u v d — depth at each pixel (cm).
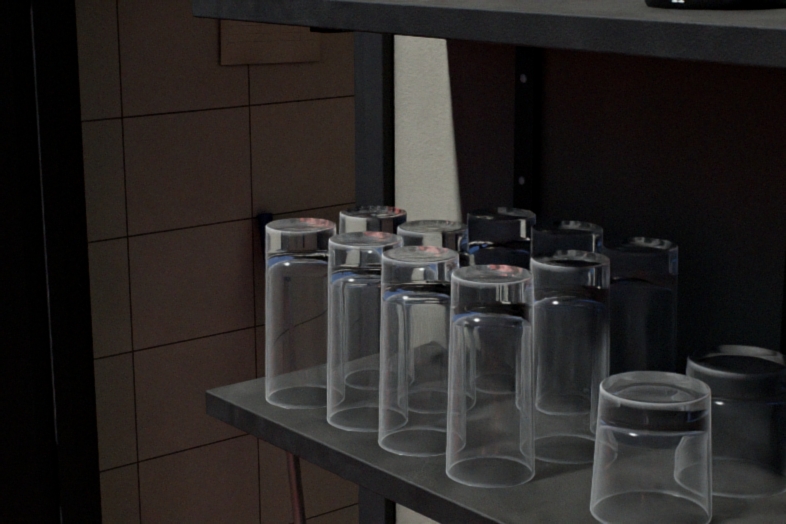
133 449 257.3
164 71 248.1
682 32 81.7
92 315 247.7
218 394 127.2
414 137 143.8
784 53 76.7
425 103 141.8
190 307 259.5
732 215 115.0
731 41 79.2
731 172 114.4
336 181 274.8
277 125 264.3
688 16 84.9
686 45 81.6
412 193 145.3
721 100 114.2
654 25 83.2
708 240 117.2
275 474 277.9
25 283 217.5
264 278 268.4
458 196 140.0
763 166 112.0
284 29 261.1
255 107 260.7
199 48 251.6
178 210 254.6
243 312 266.8
